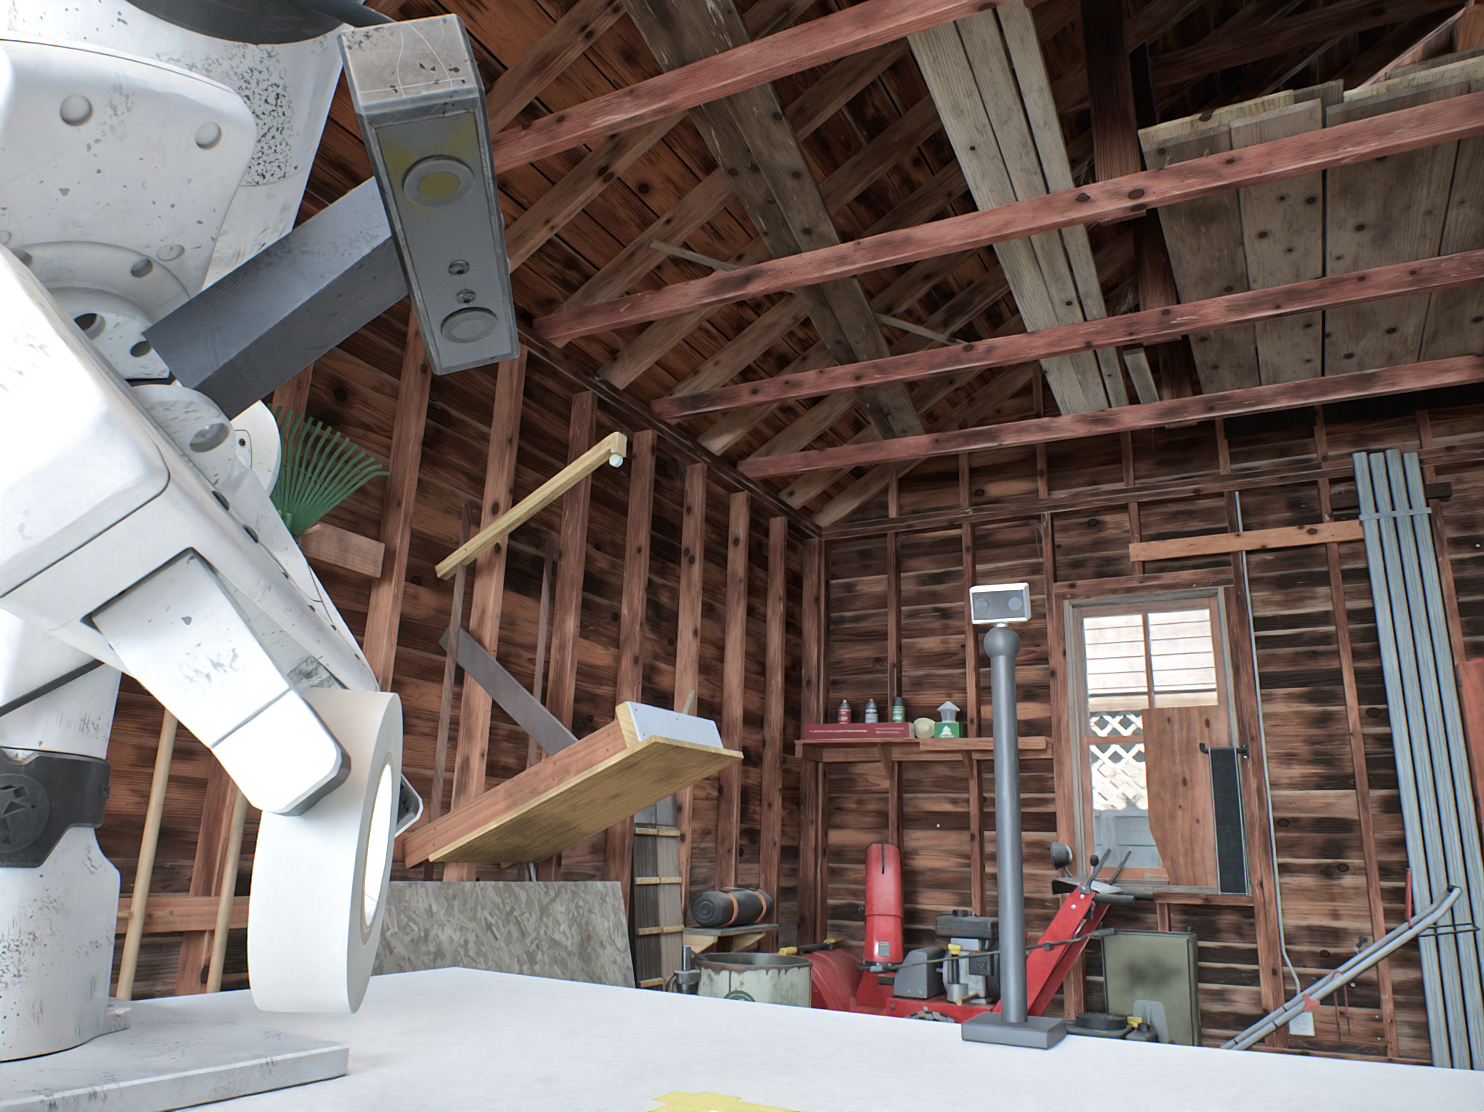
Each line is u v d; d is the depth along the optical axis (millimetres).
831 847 5137
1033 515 5009
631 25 2895
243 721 190
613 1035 665
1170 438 4856
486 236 282
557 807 2742
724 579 4714
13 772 469
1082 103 3743
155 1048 489
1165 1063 619
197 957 2228
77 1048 478
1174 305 3331
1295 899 4118
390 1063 555
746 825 4643
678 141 3289
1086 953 4446
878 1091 532
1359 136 2396
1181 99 4176
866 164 3623
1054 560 4944
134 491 161
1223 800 4194
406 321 3108
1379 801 4063
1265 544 4423
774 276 3142
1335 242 2902
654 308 3350
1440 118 2315
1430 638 4127
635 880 3716
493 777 3227
